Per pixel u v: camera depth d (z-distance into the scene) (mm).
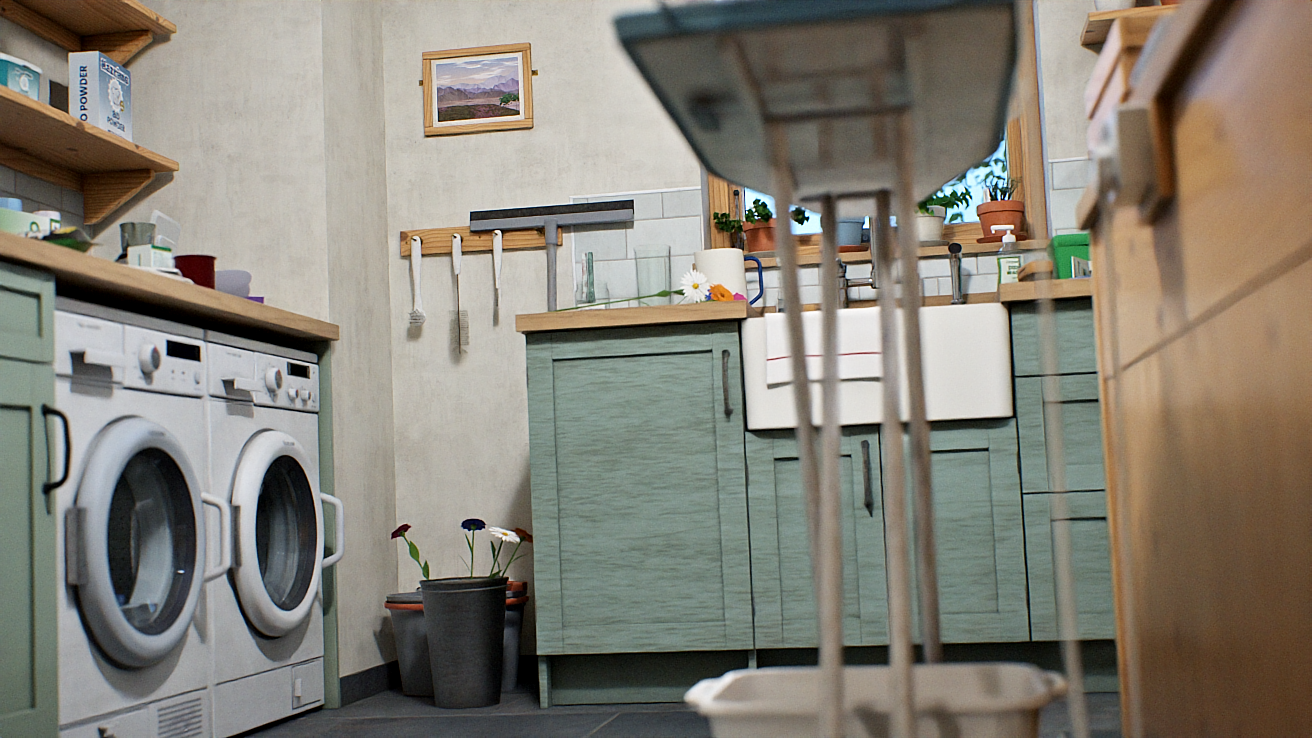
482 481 4310
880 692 2016
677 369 3661
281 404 3648
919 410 1866
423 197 4401
